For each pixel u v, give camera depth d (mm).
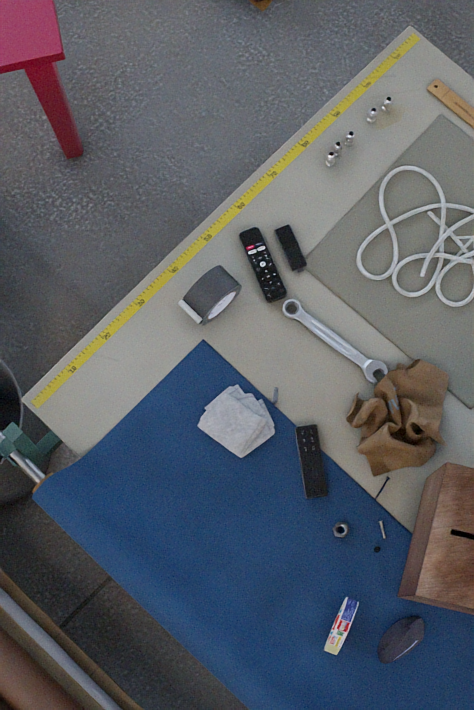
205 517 2652
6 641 2827
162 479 2670
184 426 2696
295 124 3759
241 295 2761
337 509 2656
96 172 3727
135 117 3765
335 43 3818
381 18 3837
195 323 2747
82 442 2691
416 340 2734
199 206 3702
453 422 2698
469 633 2597
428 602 2505
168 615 2499
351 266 2772
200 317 2663
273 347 2735
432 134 2840
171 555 2610
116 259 3667
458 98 2856
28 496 3516
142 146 3744
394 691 2571
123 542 2543
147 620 3440
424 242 2783
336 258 2776
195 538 2642
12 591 3307
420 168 2814
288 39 3821
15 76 3798
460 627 2600
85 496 2585
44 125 3761
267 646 2570
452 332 2738
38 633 3269
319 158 2831
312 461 2660
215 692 3396
